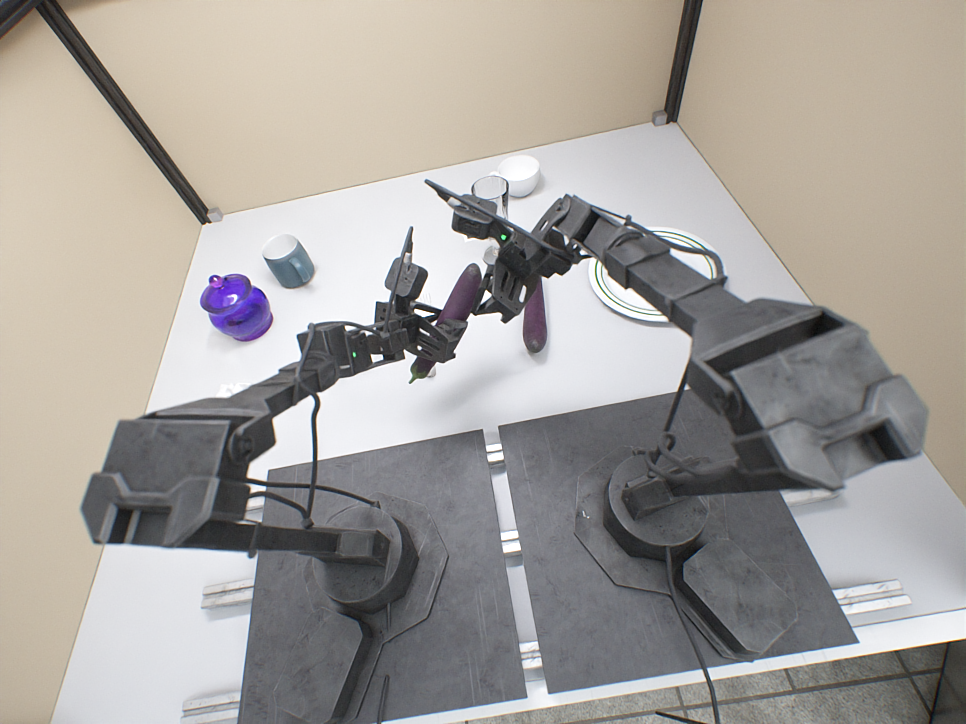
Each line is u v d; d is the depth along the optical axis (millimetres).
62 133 901
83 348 854
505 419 839
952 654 1161
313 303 1077
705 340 320
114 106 1048
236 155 1202
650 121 1278
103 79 1004
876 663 1197
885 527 657
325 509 755
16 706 638
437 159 1284
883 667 1190
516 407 849
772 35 848
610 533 661
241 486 324
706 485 425
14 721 632
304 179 1279
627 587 630
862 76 685
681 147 1197
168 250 1149
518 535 689
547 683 585
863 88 687
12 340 729
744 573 572
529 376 882
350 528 586
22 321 751
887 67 645
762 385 283
